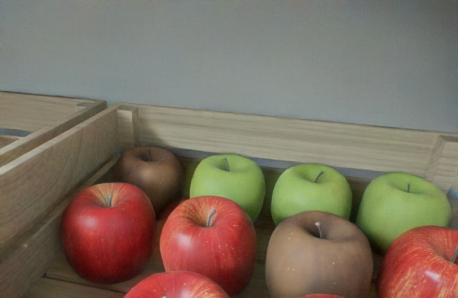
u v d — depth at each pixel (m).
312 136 0.347
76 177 0.301
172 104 0.405
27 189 0.241
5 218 0.224
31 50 0.414
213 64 0.375
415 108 0.351
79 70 0.412
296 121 0.344
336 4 0.327
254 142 0.363
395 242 0.239
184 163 0.392
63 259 0.285
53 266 0.277
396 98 0.351
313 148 0.352
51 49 0.408
